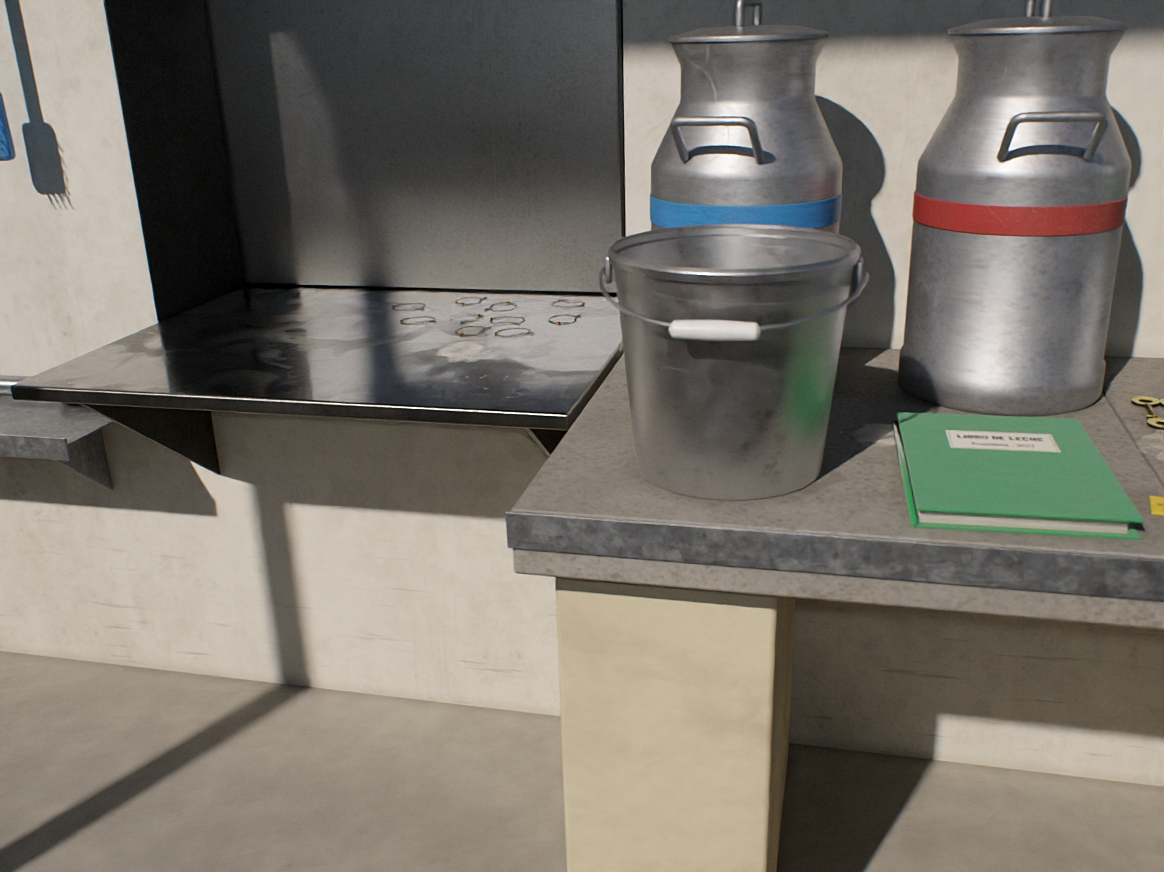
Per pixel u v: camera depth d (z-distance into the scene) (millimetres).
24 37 1914
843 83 1630
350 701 2225
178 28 2054
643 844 1387
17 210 2040
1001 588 1093
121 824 1893
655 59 1680
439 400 1559
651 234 1309
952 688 1936
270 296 2228
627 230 1784
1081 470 1196
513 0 2000
